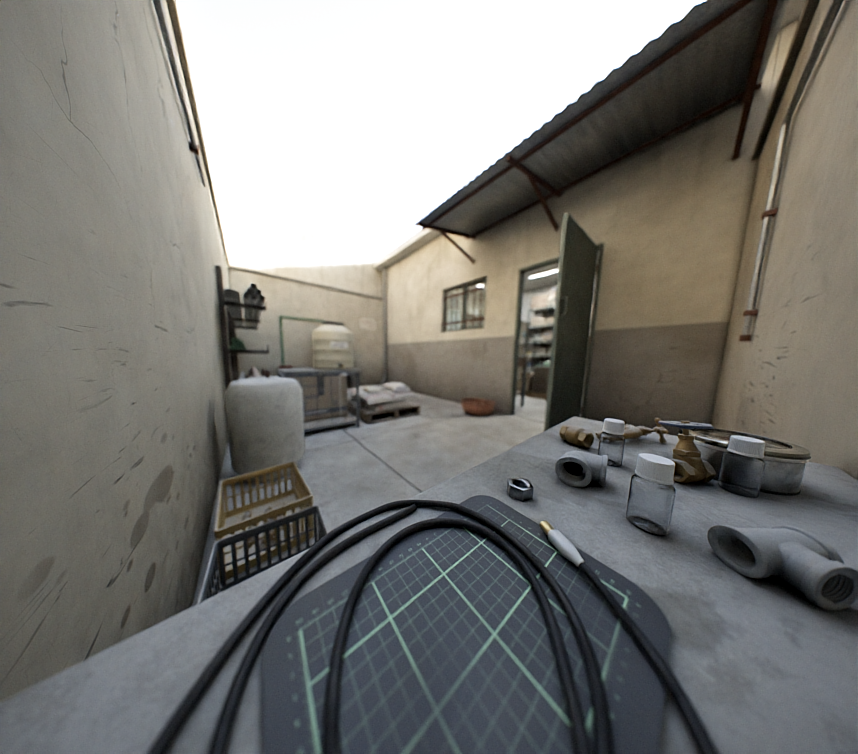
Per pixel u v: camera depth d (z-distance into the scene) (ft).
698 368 5.879
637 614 0.505
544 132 5.290
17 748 0.323
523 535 0.724
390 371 18.637
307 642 0.442
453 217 8.873
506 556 0.645
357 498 3.937
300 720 0.347
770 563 0.570
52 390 0.820
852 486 1.088
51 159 0.894
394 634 0.458
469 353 11.903
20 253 0.739
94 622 0.937
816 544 0.600
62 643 0.785
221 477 4.498
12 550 0.649
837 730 0.356
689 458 1.074
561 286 5.881
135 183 1.637
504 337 10.237
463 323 12.381
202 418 3.271
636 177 6.575
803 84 2.682
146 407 1.547
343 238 16.355
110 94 1.381
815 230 2.023
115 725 0.344
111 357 1.191
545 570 0.581
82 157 1.080
